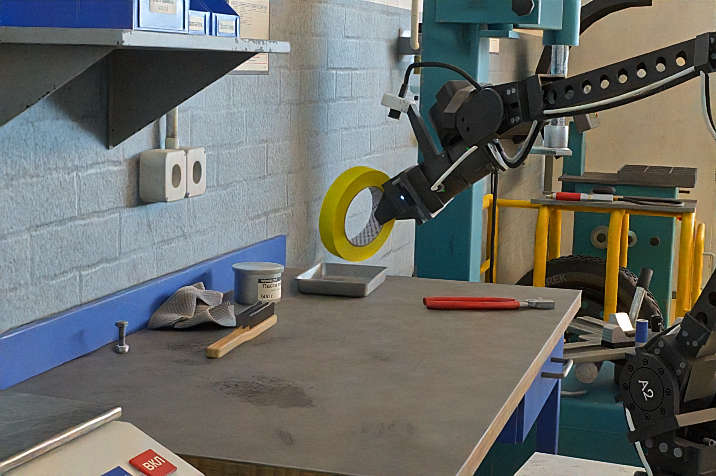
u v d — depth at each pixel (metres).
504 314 2.189
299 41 2.704
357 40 3.123
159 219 2.086
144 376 1.693
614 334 2.853
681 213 4.367
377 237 1.607
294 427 1.476
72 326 1.765
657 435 1.310
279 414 1.529
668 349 1.304
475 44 2.887
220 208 2.338
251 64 2.429
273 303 2.049
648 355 1.313
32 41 1.373
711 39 1.253
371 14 3.228
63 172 1.772
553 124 3.113
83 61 1.410
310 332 1.999
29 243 1.697
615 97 1.342
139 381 1.666
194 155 2.094
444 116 1.549
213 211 2.307
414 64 1.592
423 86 2.935
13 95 1.441
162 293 2.046
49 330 1.705
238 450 1.383
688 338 1.301
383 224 1.608
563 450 2.784
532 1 2.754
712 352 1.309
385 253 3.527
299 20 2.694
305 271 2.401
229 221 2.385
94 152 1.855
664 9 6.168
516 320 2.140
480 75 2.925
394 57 3.479
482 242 4.975
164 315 2.015
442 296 2.344
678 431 1.350
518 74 5.551
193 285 2.152
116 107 1.889
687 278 4.200
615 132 6.312
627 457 2.745
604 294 4.423
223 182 2.344
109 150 1.900
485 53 2.966
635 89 1.356
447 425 1.502
